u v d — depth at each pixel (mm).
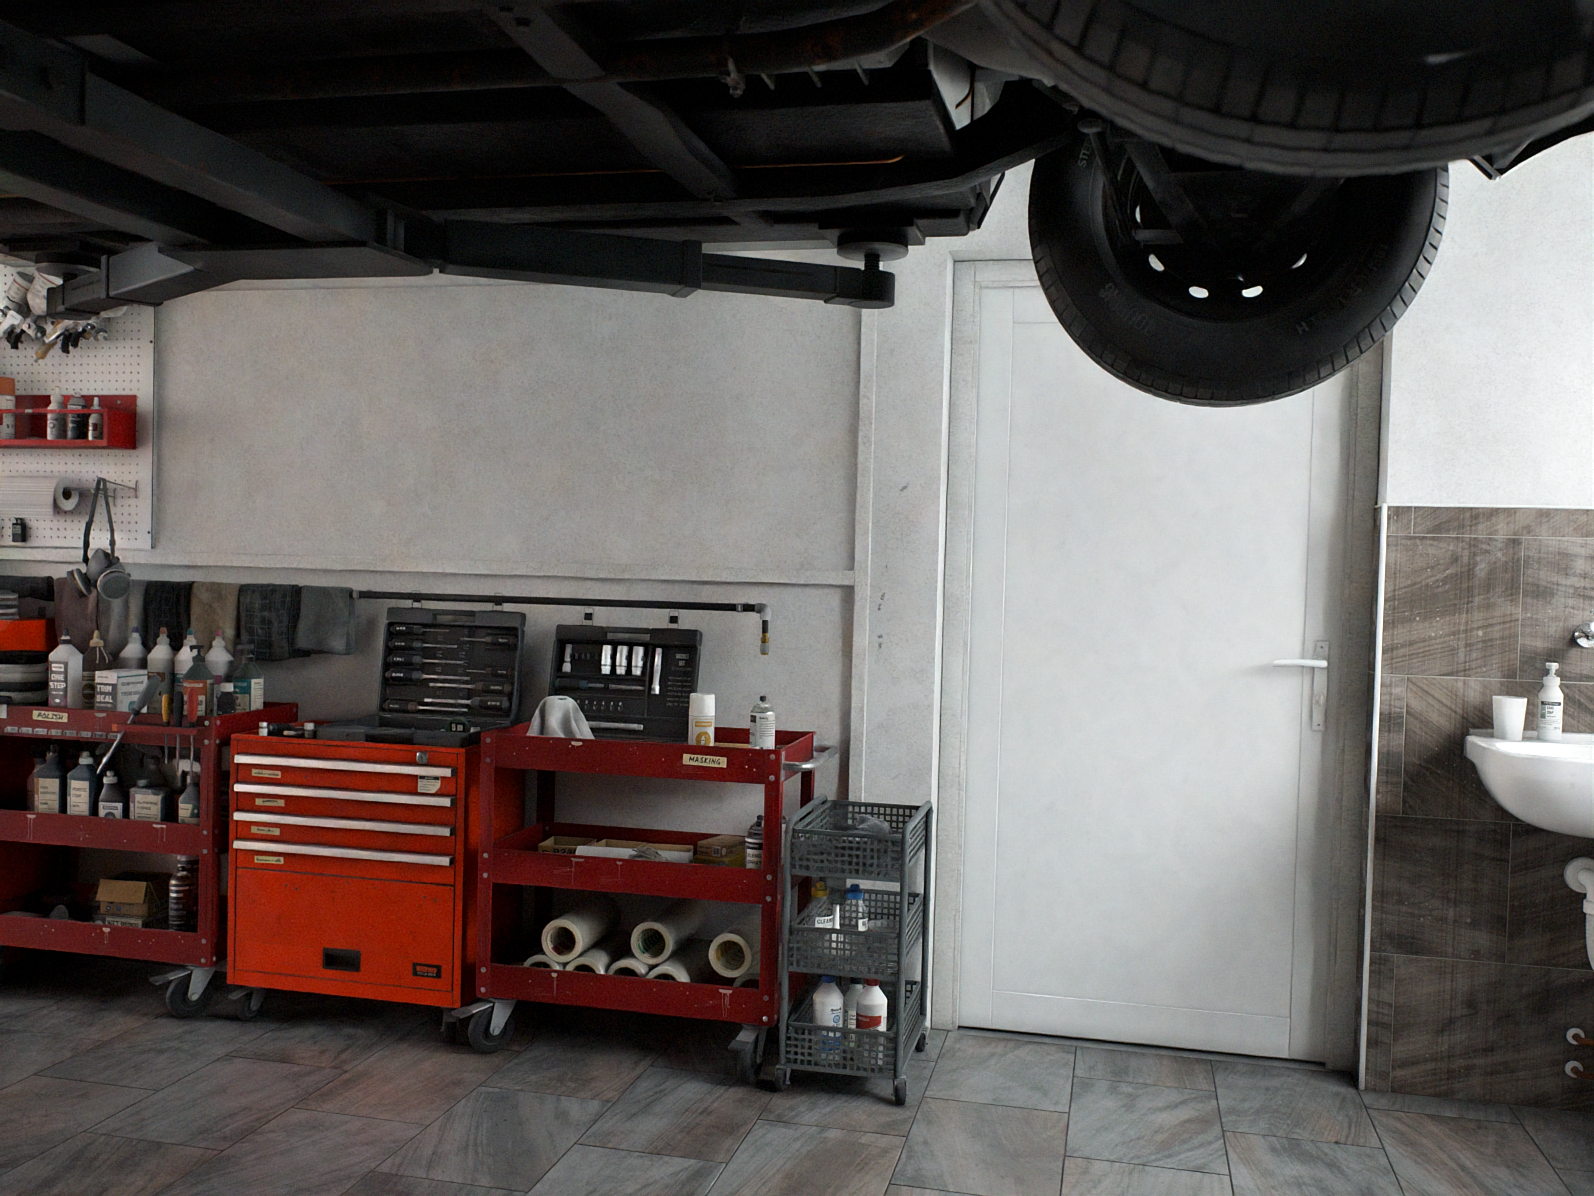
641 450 3956
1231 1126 3297
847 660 3836
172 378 4291
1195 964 3776
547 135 1970
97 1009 3910
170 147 1627
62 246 2698
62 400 4268
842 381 3821
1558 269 3414
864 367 3781
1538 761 3065
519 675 4007
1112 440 3793
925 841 3758
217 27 1591
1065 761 3841
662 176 2132
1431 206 2110
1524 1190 2993
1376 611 3547
